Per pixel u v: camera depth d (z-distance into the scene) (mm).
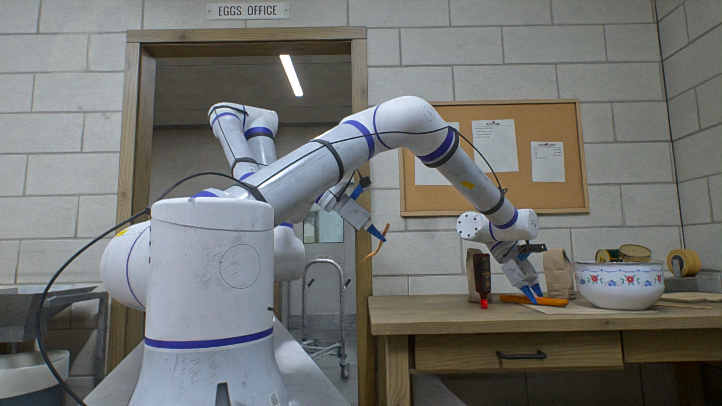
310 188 839
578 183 1824
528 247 1309
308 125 5808
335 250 5658
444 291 1768
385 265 1782
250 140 1573
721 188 1611
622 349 1109
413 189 1817
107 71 1896
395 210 1814
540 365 1079
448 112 1864
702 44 1686
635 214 1816
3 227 1797
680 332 1111
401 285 1771
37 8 1932
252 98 4849
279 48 1960
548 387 1719
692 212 1751
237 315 472
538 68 1904
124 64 1898
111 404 585
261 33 1902
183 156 5746
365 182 1134
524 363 1080
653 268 1127
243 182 769
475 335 1089
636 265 1124
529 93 1887
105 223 1801
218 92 4652
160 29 1903
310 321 5530
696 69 1718
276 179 790
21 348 1730
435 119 945
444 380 1720
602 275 1161
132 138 1834
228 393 452
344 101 5005
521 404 1710
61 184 1824
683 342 1108
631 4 1948
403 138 953
